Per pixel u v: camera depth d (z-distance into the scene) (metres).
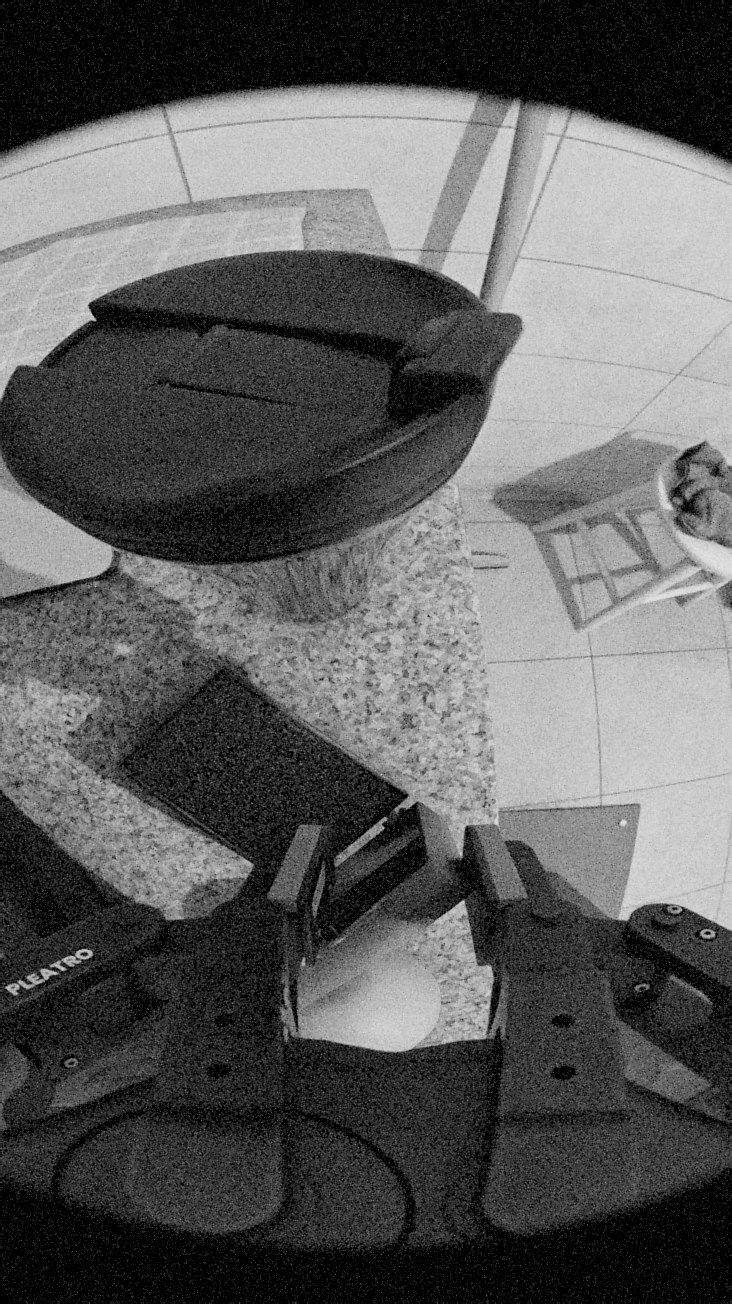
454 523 0.206
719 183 0.139
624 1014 0.058
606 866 1.063
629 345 0.481
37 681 0.200
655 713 1.103
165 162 0.166
